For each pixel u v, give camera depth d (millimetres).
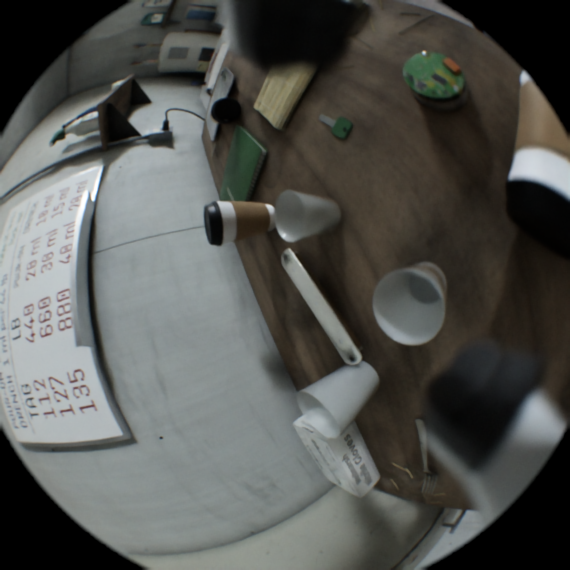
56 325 166
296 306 294
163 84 688
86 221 248
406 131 92
